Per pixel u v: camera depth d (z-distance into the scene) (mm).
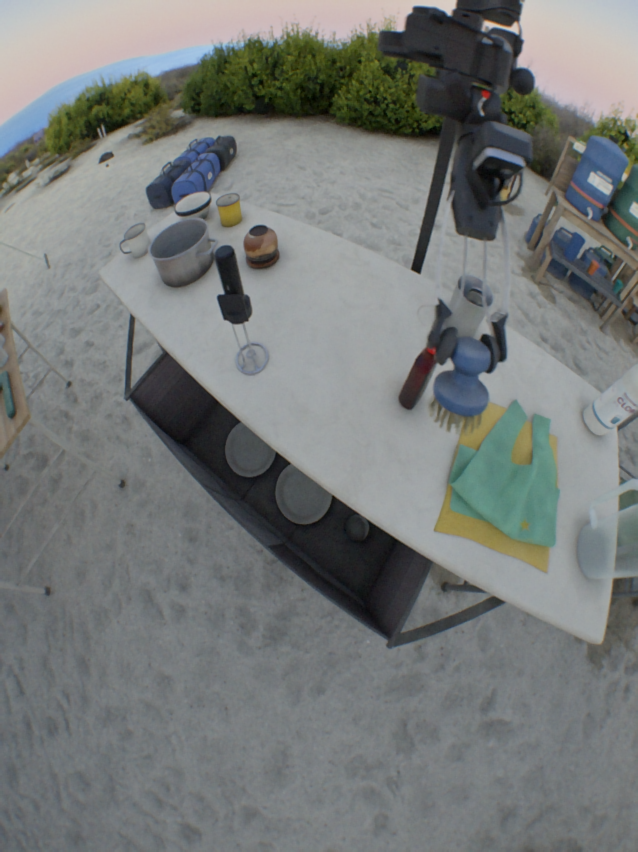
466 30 161
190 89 4926
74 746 383
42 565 804
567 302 1869
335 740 587
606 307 1719
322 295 709
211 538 1019
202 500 1105
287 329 648
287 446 501
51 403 1307
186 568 939
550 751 402
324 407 544
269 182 2768
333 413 537
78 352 1533
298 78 4160
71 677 561
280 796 442
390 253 2043
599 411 455
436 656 753
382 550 866
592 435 484
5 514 883
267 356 602
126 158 4203
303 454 493
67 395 1347
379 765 517
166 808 339
